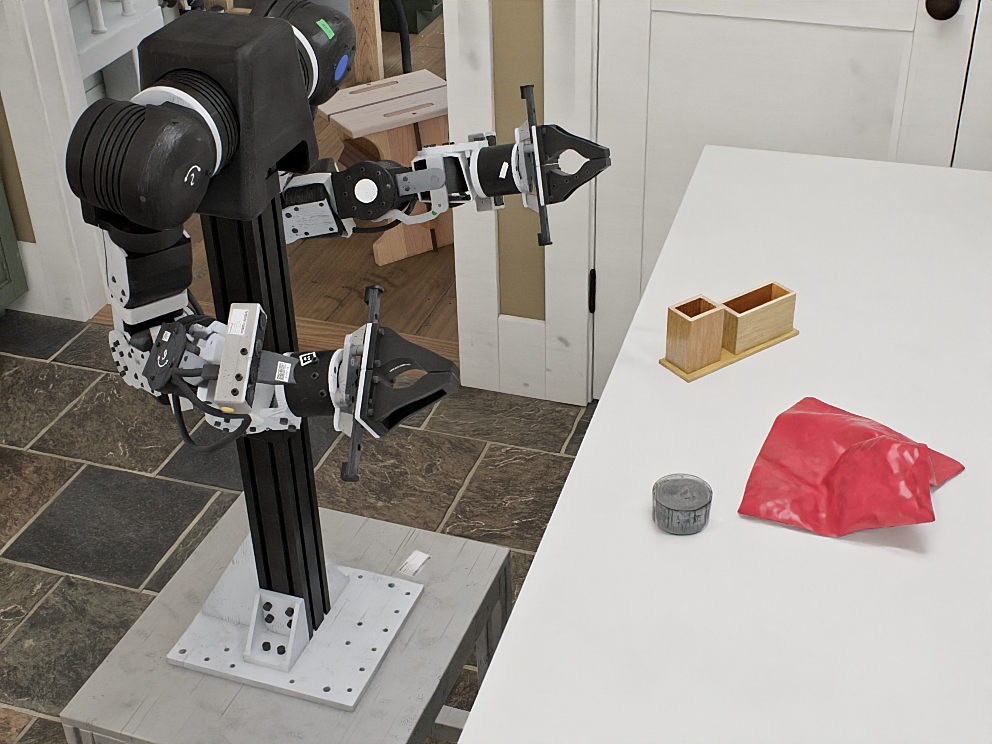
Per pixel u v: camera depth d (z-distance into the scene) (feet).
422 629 5.557
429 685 5.296
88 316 10.762
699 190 6.745
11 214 10.465
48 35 9.709
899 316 5.688
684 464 4.870
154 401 9.781
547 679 4.011
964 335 5.550
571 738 3.820
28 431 9.514
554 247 8.968
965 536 4.502
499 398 9.710
